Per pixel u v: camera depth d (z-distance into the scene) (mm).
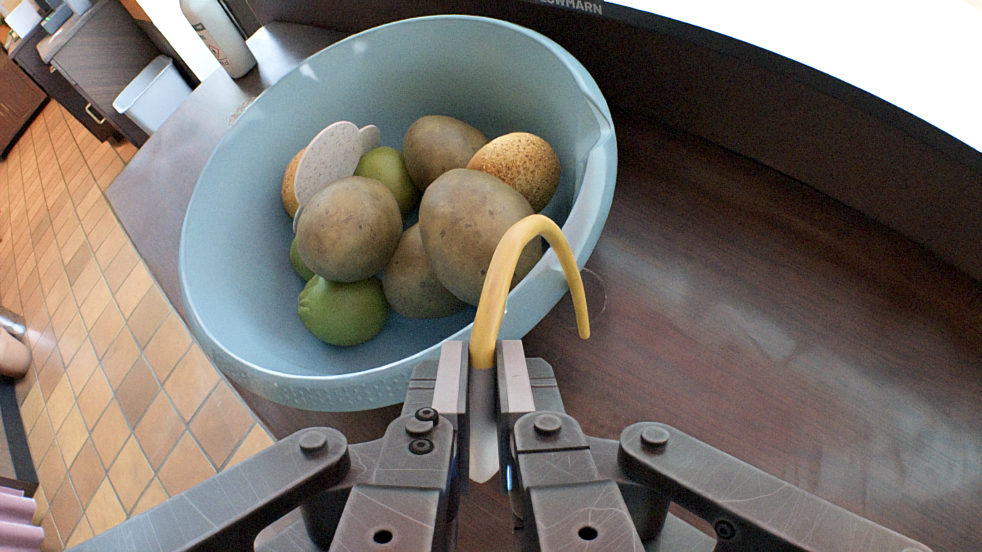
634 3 260
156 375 1284
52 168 2374
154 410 1220
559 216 357
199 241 303
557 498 56
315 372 253
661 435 73
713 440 279
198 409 1188
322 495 70
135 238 525
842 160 303
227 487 61
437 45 361
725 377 297
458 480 85
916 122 185
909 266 291
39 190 2293
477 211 256
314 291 323
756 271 326
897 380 257
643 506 71
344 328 325
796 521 51
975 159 168
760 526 52
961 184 229
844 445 250
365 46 365
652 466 68
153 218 532
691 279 336
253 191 364
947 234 267
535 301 215
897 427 243
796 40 206
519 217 261
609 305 342
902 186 274
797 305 305
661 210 369
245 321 294
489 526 286
